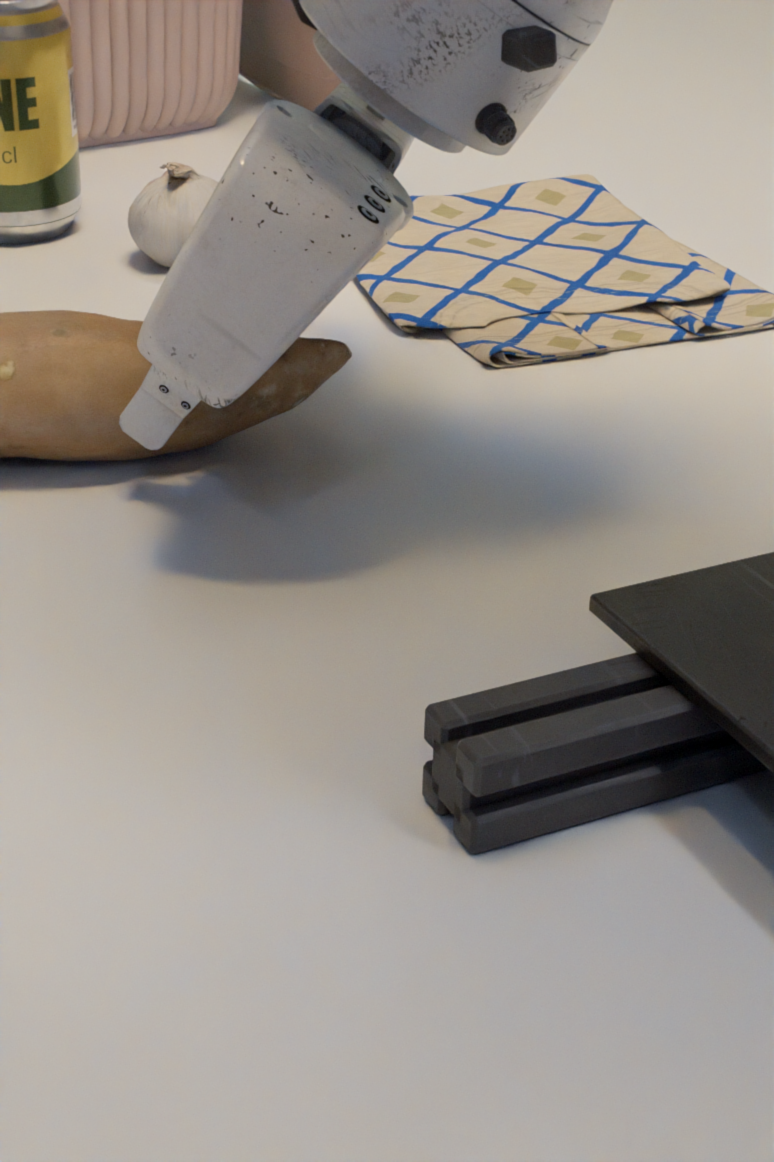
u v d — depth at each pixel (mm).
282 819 472
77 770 489
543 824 464
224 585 581
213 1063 394
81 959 423
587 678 478
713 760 481
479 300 790
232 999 412
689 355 761
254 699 522
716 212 936
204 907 440
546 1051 399
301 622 561
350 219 542
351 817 473
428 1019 407
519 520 625
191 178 829
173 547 603
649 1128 380
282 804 478
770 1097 388
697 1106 385
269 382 657
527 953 427
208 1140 374
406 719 514
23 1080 388
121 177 971
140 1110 381
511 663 542
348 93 654
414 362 749
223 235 534
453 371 741
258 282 537
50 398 624
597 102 1130
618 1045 401
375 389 723
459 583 585
